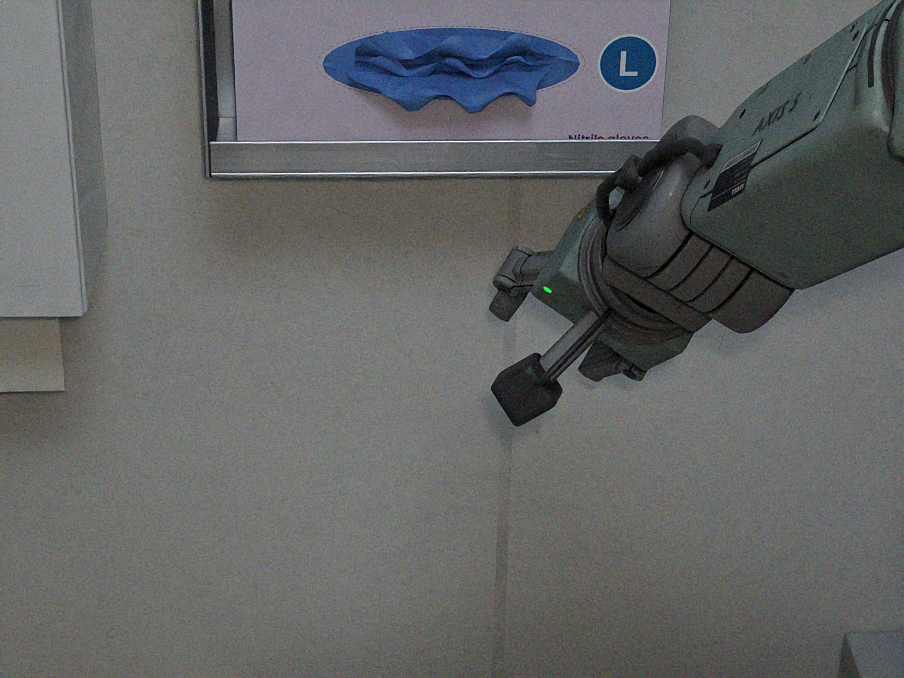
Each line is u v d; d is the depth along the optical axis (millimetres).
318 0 1037
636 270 816
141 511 1279
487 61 1058
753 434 1275
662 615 1344
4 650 1329
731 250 752
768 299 799
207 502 1279
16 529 1281
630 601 1336
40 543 1288
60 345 1142
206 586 1312
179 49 1125
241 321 1214
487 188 1179
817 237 699
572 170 1083
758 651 1363
